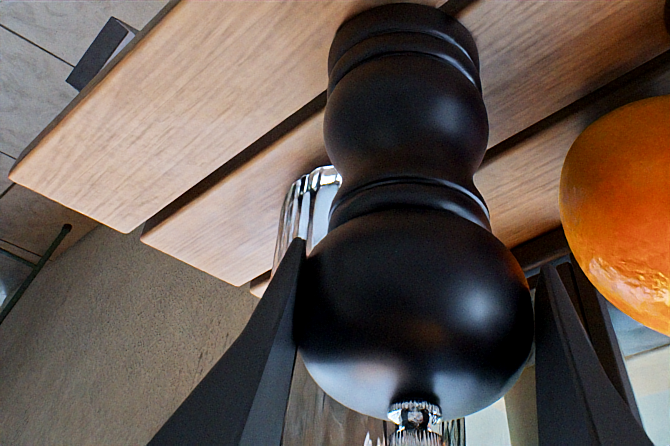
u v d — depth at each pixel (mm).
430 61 181
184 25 215
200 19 213
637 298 182
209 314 927
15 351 1523
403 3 203
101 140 258
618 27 208
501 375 126
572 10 204
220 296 935
